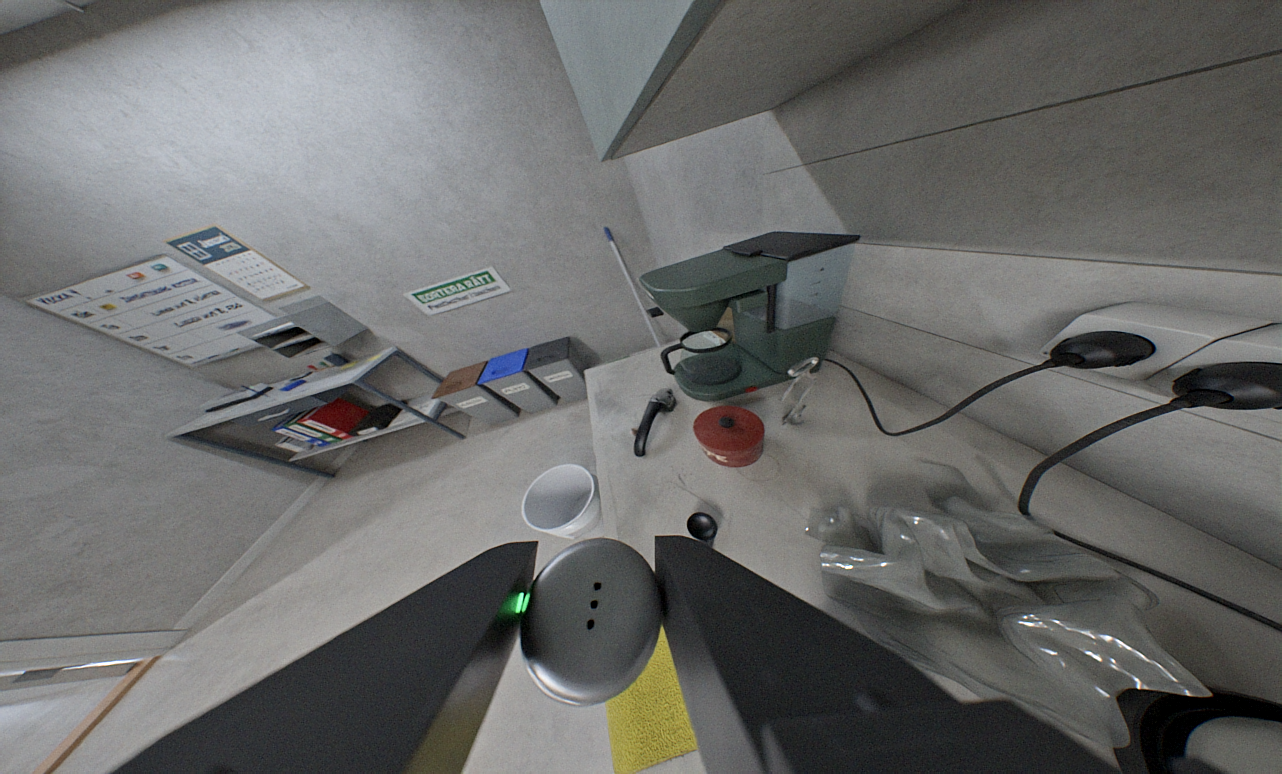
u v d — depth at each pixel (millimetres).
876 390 491
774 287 386
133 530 1291
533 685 829
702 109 316
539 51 1067
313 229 1323
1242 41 158
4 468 1112
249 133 1073
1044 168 240
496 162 1278
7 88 906
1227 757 156
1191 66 172
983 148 266
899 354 462
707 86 241
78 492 1220
